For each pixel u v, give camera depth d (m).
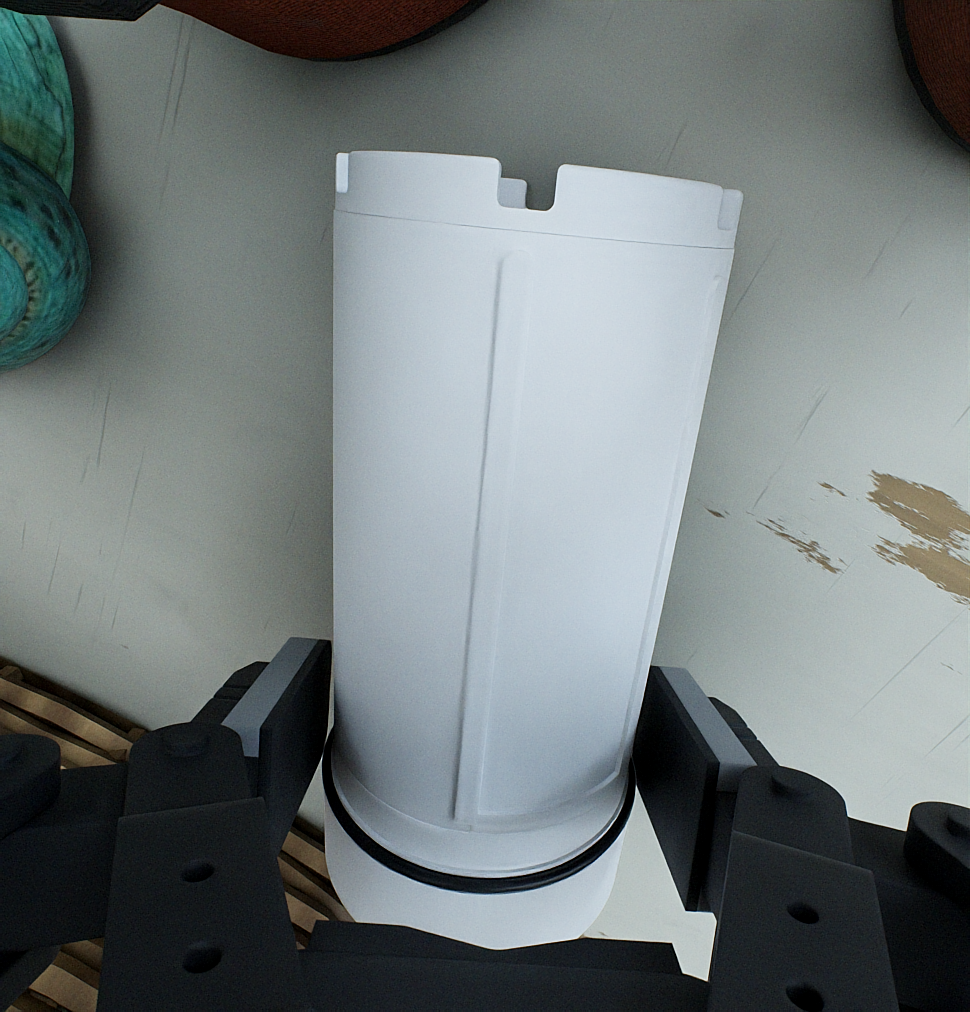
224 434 0.145
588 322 0.073
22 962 0.074
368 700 0.100
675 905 0.172
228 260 0.131
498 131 0.113
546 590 0.086
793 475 0.126
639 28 0.104
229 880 0.054
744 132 0.107
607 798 0.110
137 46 0.119
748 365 0.120
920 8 0.083
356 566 0.094
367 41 0.097
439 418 0.079
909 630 0.132
